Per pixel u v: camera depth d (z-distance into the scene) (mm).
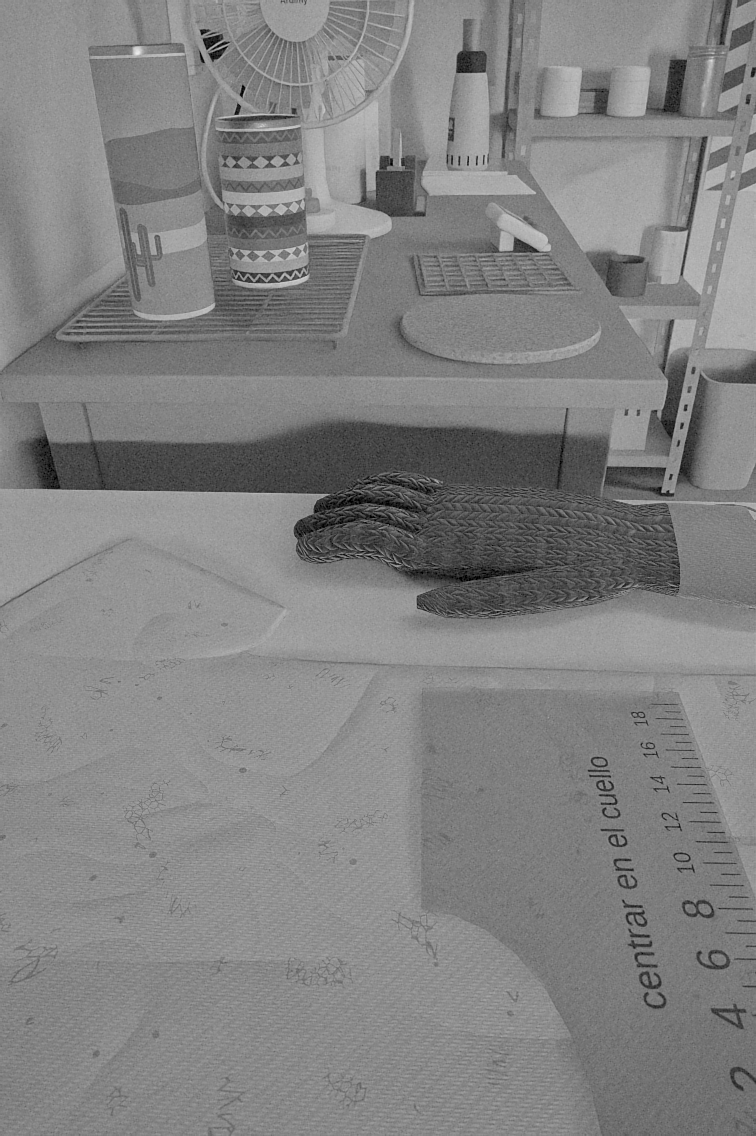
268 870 317
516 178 1460
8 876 315
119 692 405
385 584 487
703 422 2132
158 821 337
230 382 647
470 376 635
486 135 1485
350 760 365
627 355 671
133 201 643
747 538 475
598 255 2169
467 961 285
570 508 504
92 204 848
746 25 1849
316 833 332
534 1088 250
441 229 1104
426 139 2039
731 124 1695
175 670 419
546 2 1857
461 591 447
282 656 432
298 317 701
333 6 896
